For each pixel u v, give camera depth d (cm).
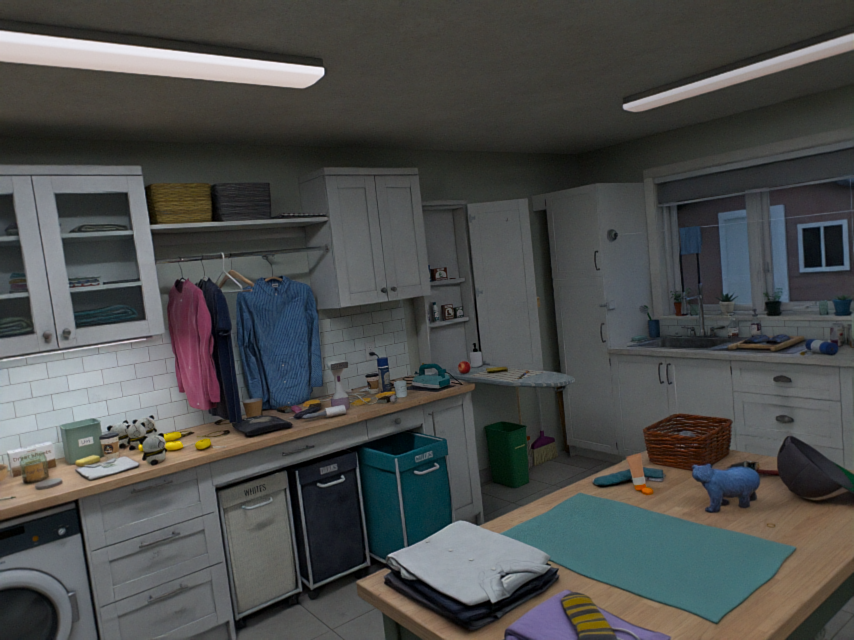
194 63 204.2
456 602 134.9
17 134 289.7
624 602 135.2
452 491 345.3
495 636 128.0
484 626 131.9
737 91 361.5
